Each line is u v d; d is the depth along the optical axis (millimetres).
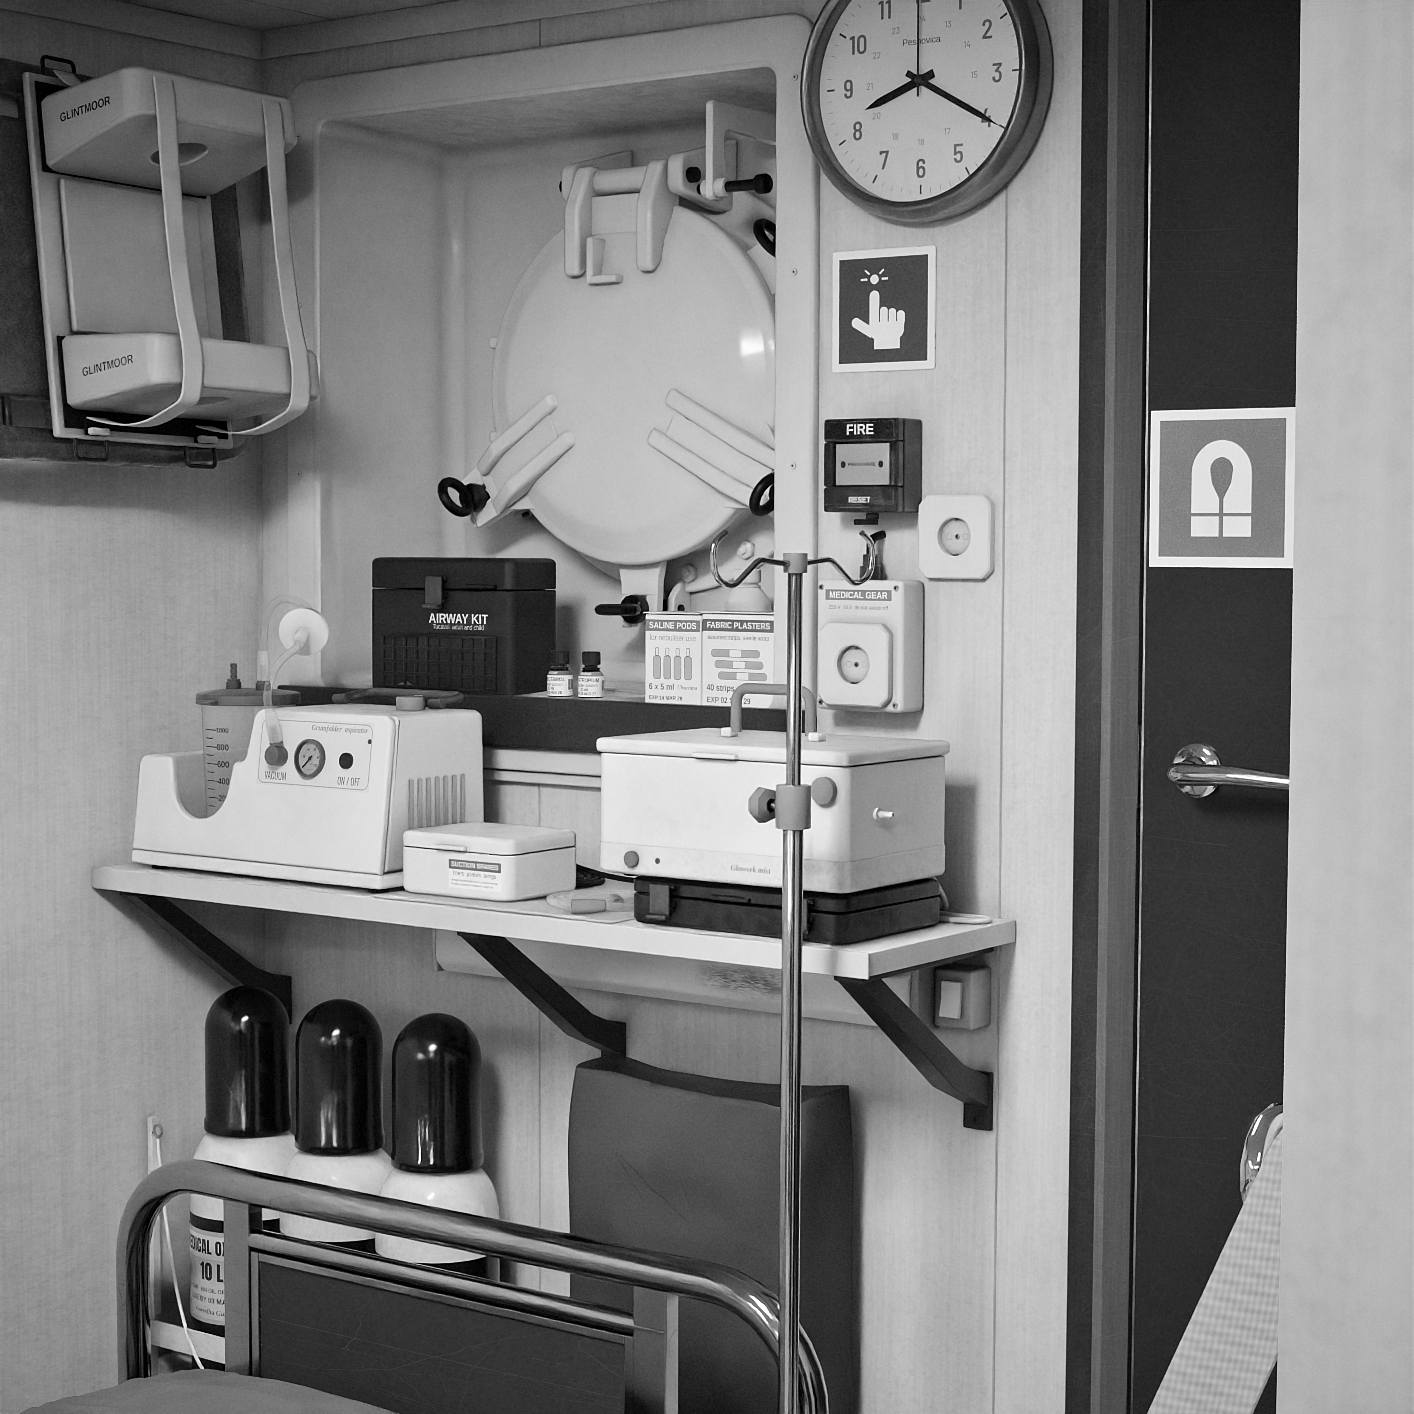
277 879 2987
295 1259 2865
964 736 2717
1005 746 2690
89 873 3088
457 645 3121
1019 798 2683
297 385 2934
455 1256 2950
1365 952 407
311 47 3196
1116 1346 2646
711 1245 2758
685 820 2596
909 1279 2788
